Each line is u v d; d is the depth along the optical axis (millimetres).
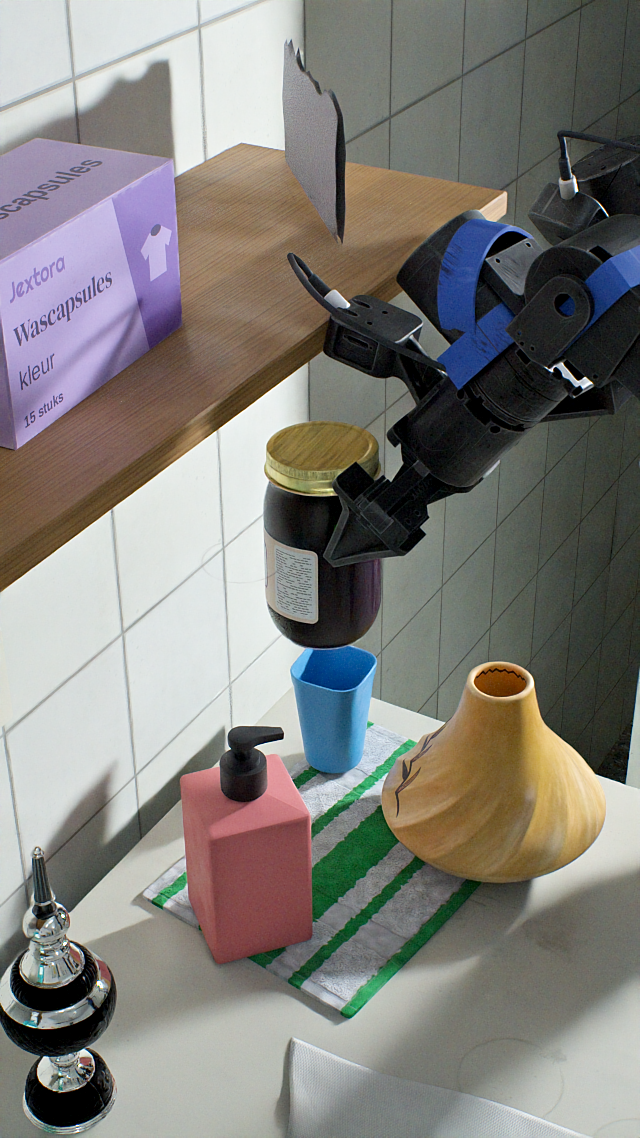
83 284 883
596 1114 1110
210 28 1207
